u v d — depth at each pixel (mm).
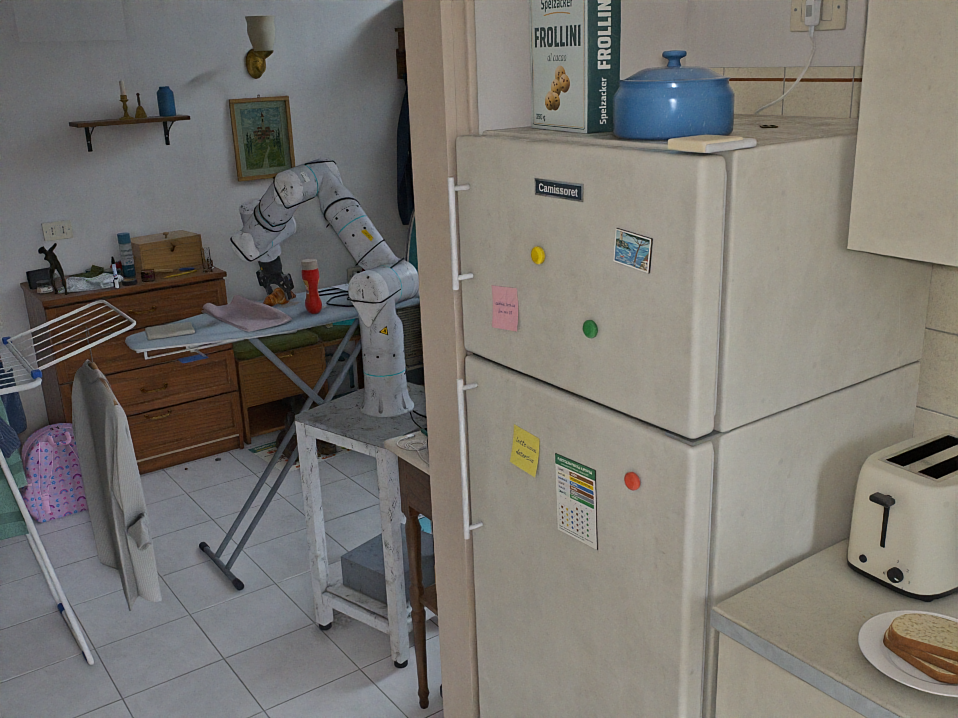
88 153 4125
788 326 1451
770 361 1446
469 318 1802
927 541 1420
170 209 4388
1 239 4007
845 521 1686
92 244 4224
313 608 3128
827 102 1789
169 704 2687
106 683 2789
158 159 4303
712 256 1311
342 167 4842
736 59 1946
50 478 3727
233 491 3996
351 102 4786
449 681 2198
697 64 2030
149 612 3141
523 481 1768
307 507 2874
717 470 1443
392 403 2756
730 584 1525
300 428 2789
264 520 3735
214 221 4522
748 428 1454
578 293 1523
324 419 2751
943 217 1312
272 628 3027
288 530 3649
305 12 4537
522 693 1936
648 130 1448
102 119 4125
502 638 1956
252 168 4563
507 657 1955
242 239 3002
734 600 1479
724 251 1341
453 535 2034
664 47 2010
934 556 1425
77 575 3385
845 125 1580
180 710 2661
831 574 1540
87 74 4048
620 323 1456
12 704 2713
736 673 1479
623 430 1504
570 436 1621
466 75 1729
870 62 1351
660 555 1495
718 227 1304
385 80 4866
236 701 2689
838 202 1450
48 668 2869
